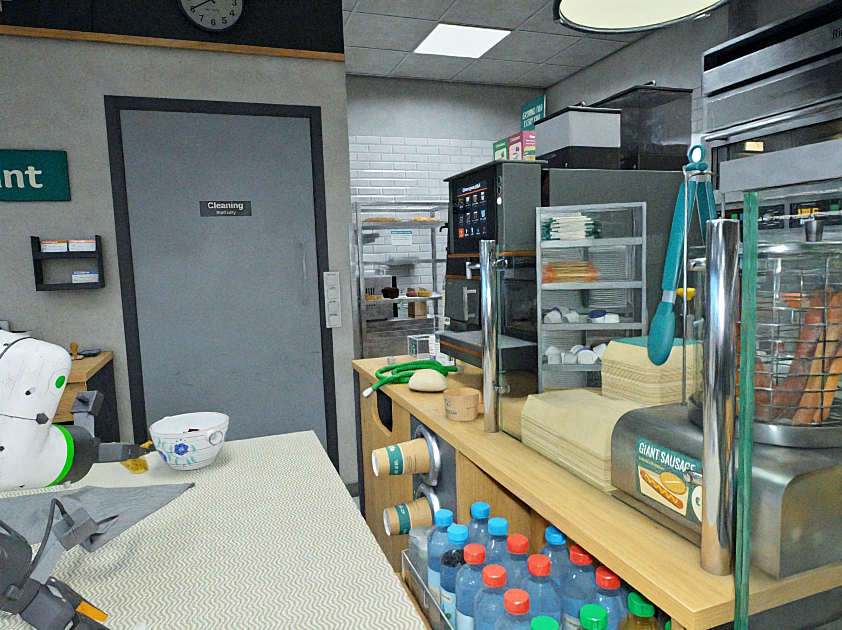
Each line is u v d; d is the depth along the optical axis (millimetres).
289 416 2965
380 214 5131
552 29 4103
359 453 2062
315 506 1241
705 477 630
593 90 4909
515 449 1058
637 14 1490
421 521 1322
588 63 4879
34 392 830
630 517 774
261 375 2900
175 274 2724
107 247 2618
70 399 2114
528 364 1417
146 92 2619
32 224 2511
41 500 1319
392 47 4344
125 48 2575
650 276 1516
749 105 2579
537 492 865
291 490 1332
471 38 4204
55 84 2497
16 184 2467
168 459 1459
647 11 1474
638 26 1572
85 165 2561
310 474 1427
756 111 2548
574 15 1483
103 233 2608
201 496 1316
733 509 628
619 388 1041
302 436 1738
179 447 1435
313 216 2921
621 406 952
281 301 2902
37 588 700
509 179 1353
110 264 2628
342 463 3083
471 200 1509
